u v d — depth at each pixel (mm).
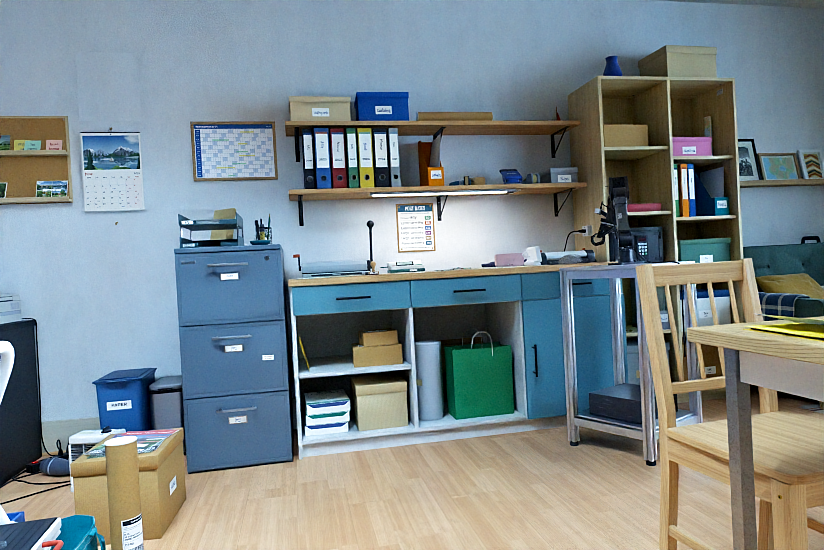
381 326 3461
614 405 2673
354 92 3454
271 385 2746
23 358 2938
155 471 2025
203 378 2684
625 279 3787
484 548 1834
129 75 3202
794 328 1018
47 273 3121
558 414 3060
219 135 3292
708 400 3511
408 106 3521
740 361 1089
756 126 4019
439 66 3559
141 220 3216
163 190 3239
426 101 3543
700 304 3543
